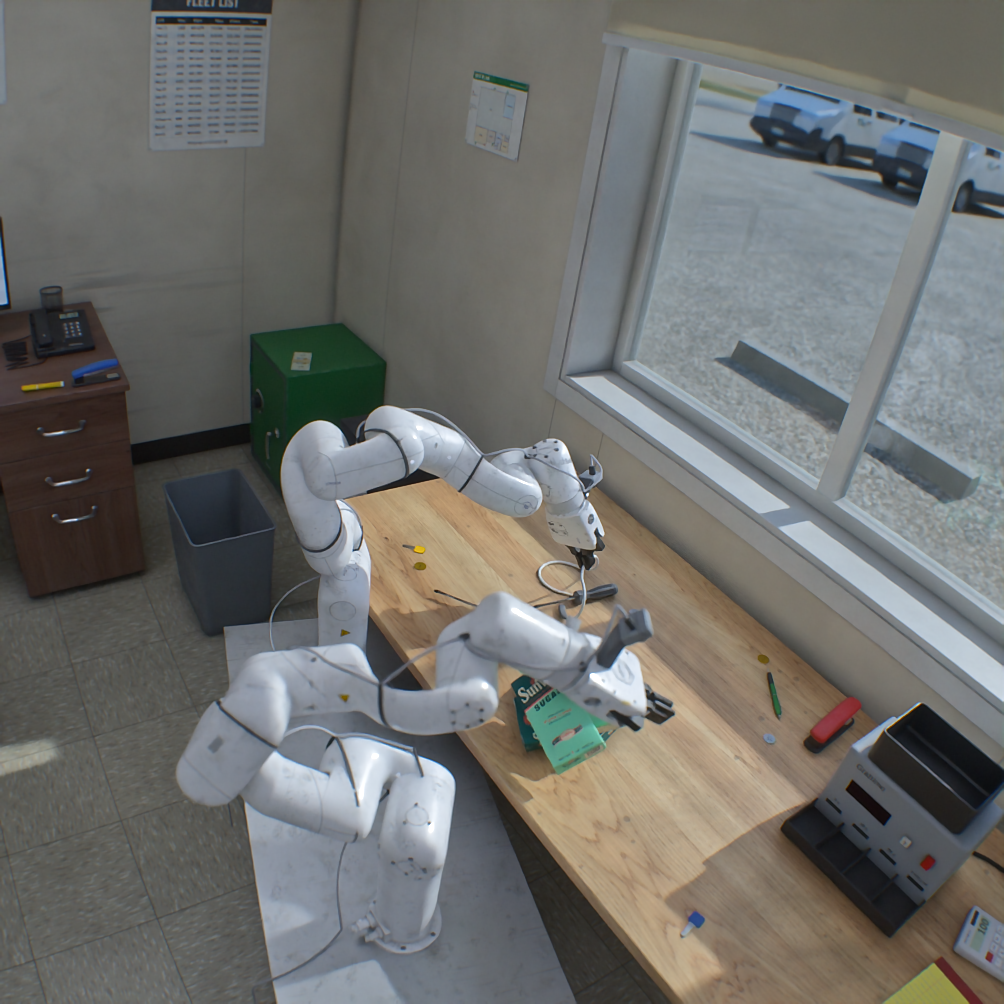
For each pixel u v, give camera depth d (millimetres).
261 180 2870
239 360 3236
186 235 2824
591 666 983
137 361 2980
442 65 2330
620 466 2076
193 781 947
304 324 3317
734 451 1951
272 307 3191
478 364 2525
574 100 1902
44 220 2492
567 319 2112
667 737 1438
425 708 927
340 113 2889
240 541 2334
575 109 1907
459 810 1466
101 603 2520
